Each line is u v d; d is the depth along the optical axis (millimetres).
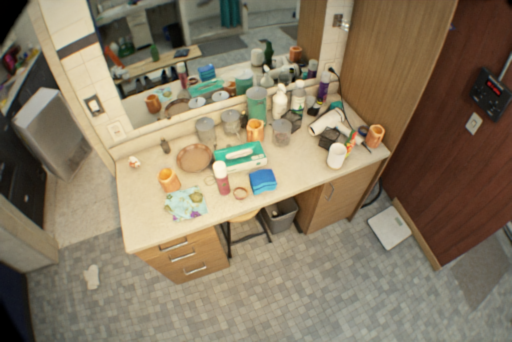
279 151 1281
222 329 1527
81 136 2164
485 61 887
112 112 1040
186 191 1137
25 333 1124
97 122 1034
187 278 1558
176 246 1069
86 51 760
